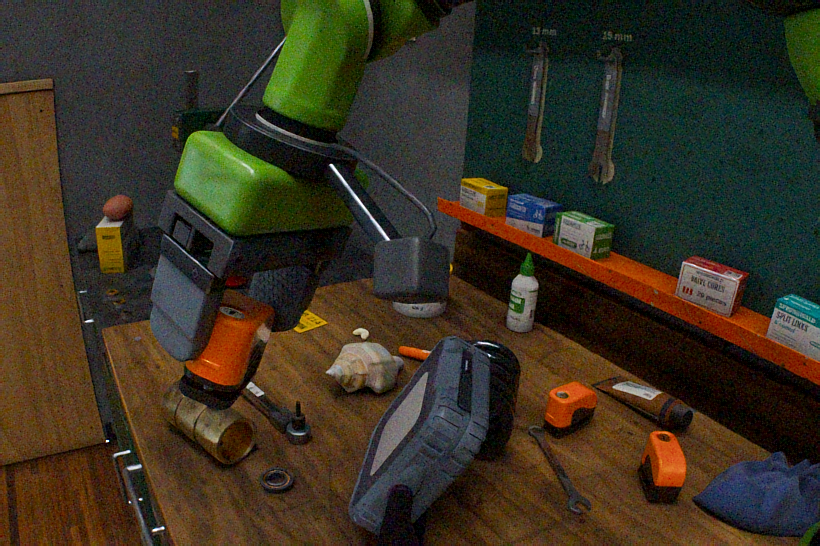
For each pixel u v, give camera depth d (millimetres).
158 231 1597
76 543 1438
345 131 1552
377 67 1370
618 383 755
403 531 439
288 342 844
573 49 852
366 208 250
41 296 1602
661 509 543
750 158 647
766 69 603
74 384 1750
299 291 339
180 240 270
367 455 545
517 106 979
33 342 1628
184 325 277
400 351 824
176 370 748
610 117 810
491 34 996
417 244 227
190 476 560
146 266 1346
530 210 910
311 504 541
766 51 597
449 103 1169
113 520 1549
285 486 552
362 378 707
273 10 1718
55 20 1370
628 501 556
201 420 579
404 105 1303
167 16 1546
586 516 537
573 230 833
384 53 267
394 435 492
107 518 1552
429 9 238
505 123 1012
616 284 750
